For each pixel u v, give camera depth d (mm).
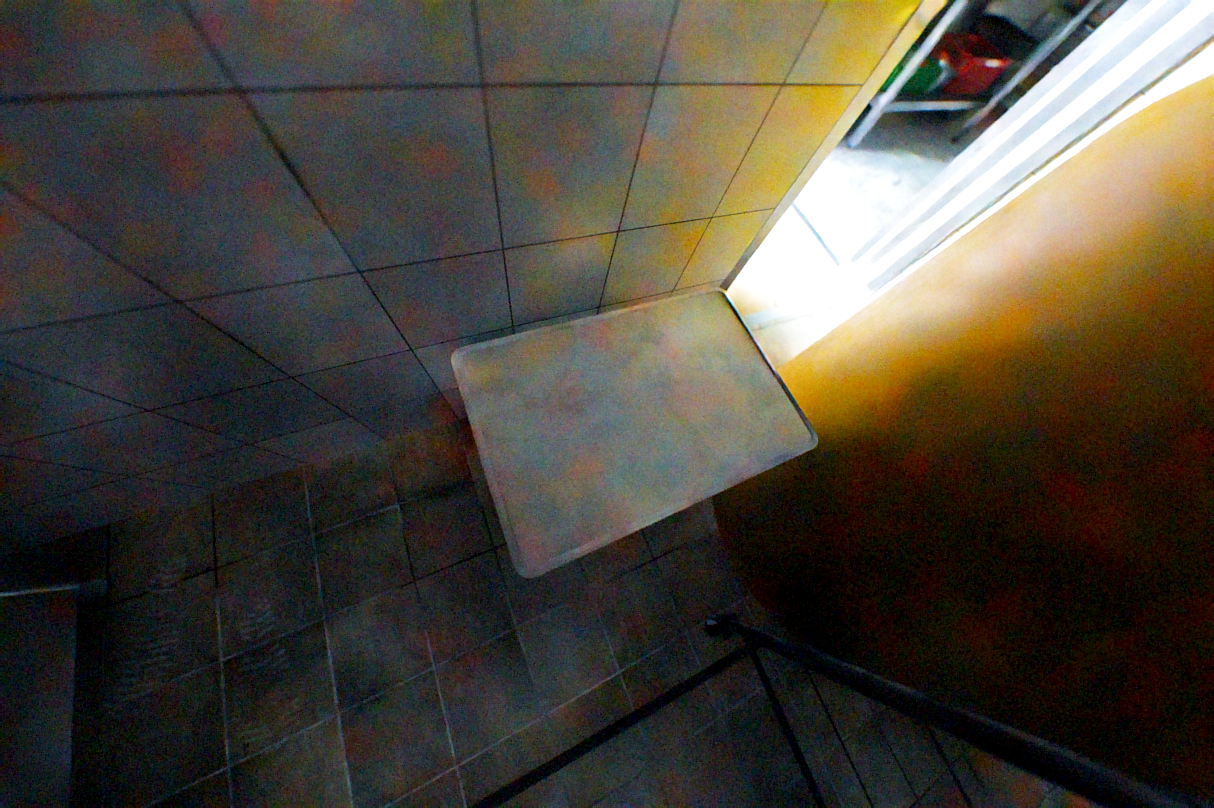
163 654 696
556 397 567
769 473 781
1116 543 311
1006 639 419
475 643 803
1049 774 307
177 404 525
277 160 310
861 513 557
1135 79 772
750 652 706
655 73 367
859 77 468
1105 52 804
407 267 468
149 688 676
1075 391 329
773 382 662
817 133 532
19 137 238
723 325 694
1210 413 259
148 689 675
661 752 788
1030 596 380
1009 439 376
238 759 660
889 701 449
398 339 591
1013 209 465
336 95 287
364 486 885
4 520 606
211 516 801
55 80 223
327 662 741
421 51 283
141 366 442
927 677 583
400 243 432
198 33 230
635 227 568
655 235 605
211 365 485
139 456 598
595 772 754
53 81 223
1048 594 365
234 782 648
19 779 480
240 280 394
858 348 623
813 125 515
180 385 495
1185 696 304
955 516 431
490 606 837
